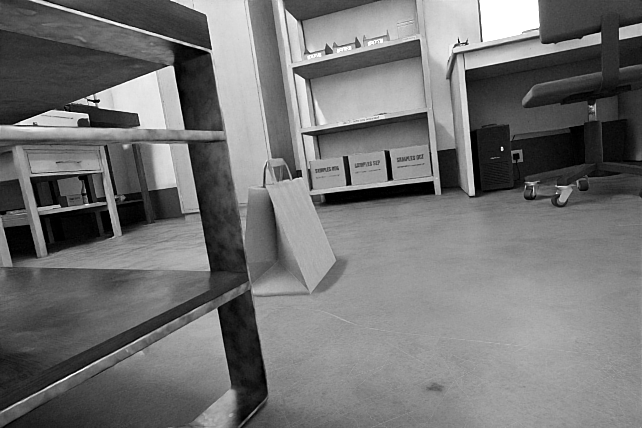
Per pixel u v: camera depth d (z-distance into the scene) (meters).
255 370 0.441
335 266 0.987
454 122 2.388
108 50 0.346
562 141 2.395
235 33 2.395
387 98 2.645
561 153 2.407
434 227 1.315
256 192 0.818
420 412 0.386
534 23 2.148
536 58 1.843
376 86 2.652
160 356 0.598
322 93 2.764
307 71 2.526
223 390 0.477
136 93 3.198
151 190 3.316
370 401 0.415
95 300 0.387
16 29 0.281
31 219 1.893
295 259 0.795
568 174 1.383
